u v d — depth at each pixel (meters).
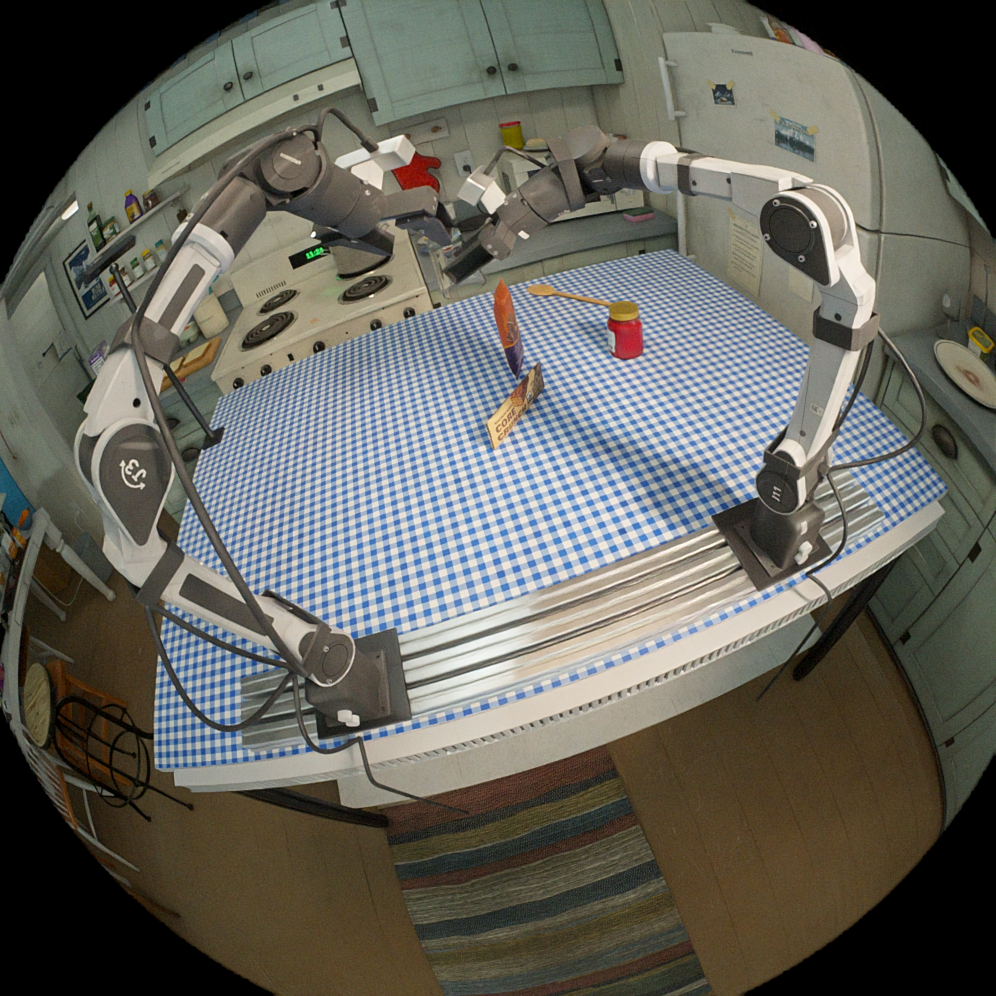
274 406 1.114
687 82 0.892
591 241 1.419
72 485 2.016
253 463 0.975
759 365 0.861
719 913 0.839
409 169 1.514
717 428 0.772
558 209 0.475
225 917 0.923
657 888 0.948
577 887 1.004
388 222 1.684
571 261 1.496
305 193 0.309
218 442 1.065
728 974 0.628
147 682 1.678
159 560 0.281
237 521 0.862
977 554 0.704
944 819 0.608
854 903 0.618
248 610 0.367
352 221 0.377
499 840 1.141
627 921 0.895
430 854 1.134
